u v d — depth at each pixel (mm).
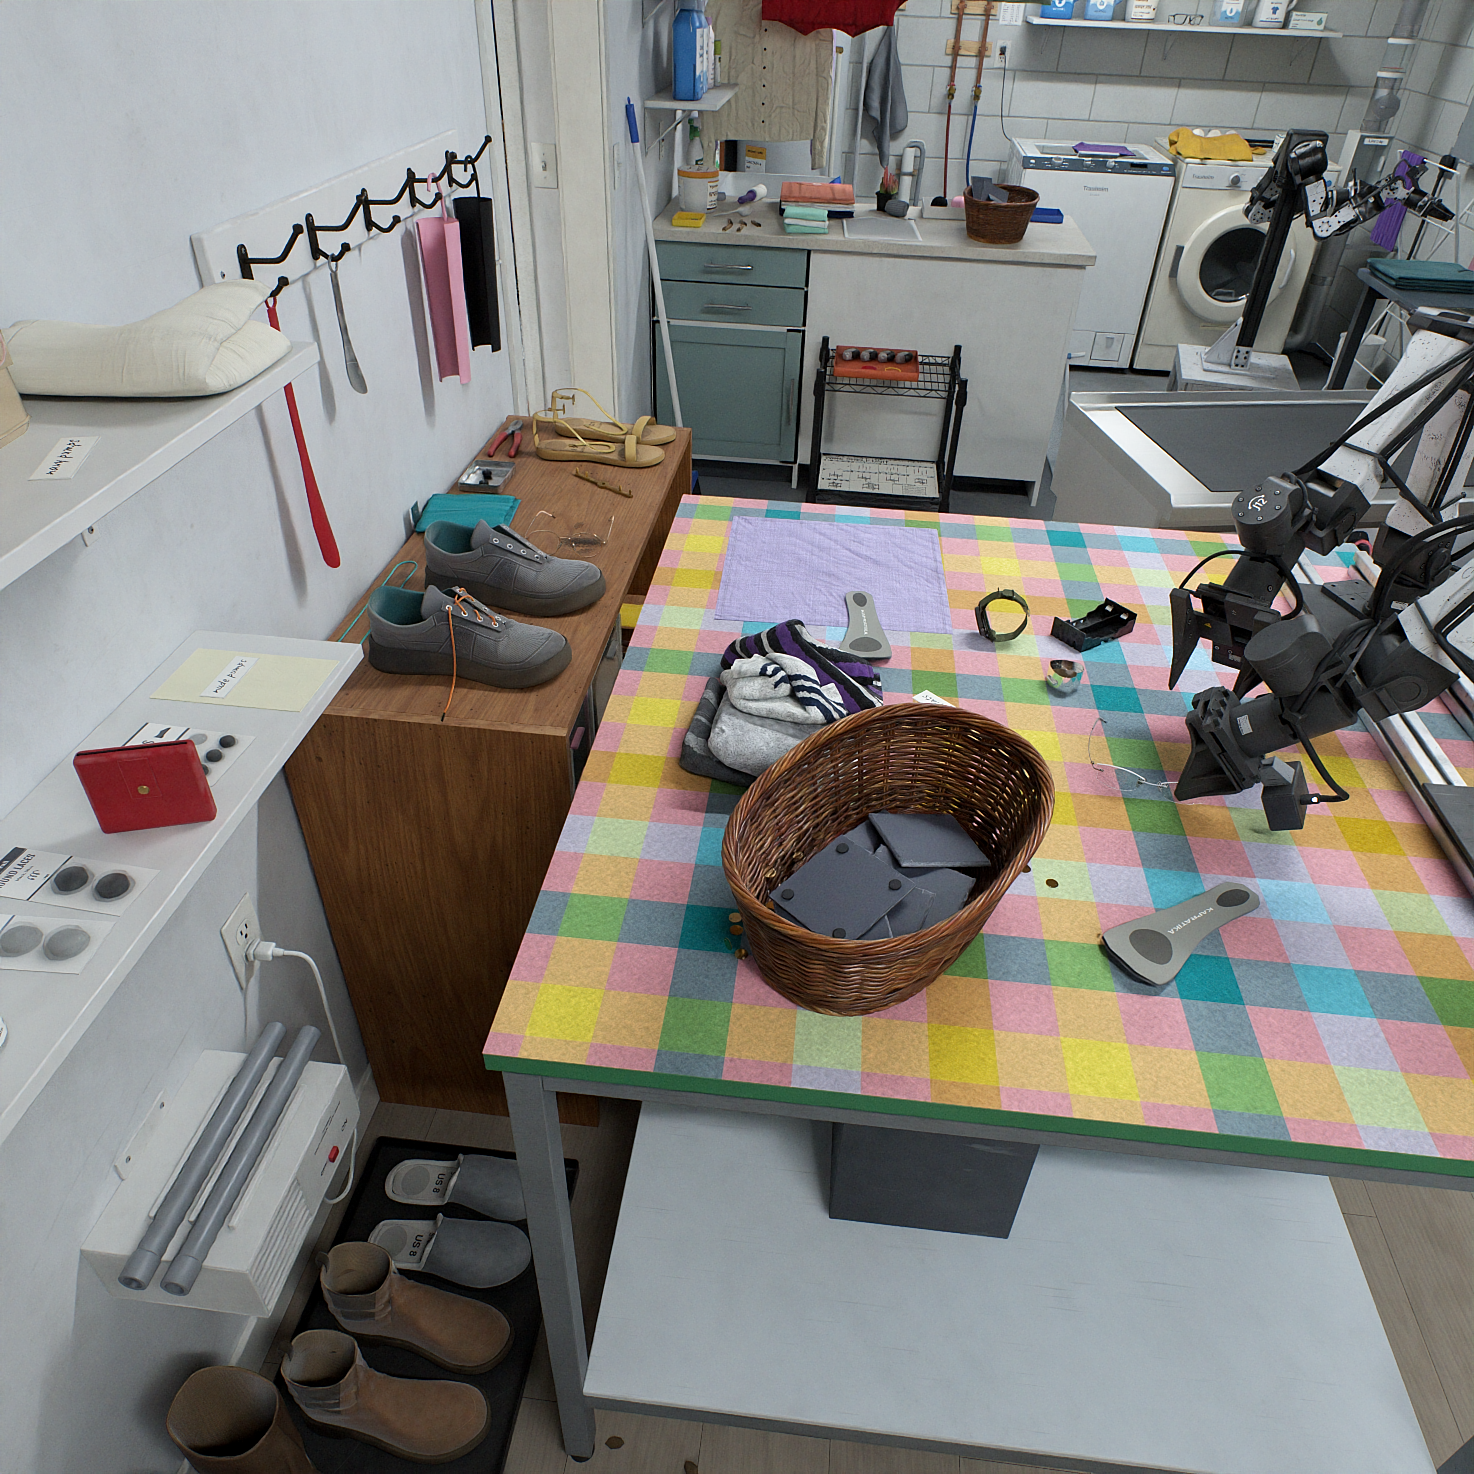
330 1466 1449
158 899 894
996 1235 1495
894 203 3848
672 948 1014
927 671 1418
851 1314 1409
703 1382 1337
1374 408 1202
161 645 1178
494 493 1940
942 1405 1325
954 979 995
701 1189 1544
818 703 1196
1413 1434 1316
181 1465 1373
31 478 747
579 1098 1830
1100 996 984
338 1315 1513
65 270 984
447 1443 1442
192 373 838
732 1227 1500
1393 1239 1758
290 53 1327
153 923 878
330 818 1495
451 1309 1560
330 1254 1509
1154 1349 1386
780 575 1619
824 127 4151
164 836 955
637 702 1339
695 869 1101
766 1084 898
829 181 4740
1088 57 5275
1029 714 1346
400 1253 1665
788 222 3584
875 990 921
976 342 3721
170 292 1137
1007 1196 1435
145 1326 1267
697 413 3990
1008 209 3475
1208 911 1069
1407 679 995
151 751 917
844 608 1544
